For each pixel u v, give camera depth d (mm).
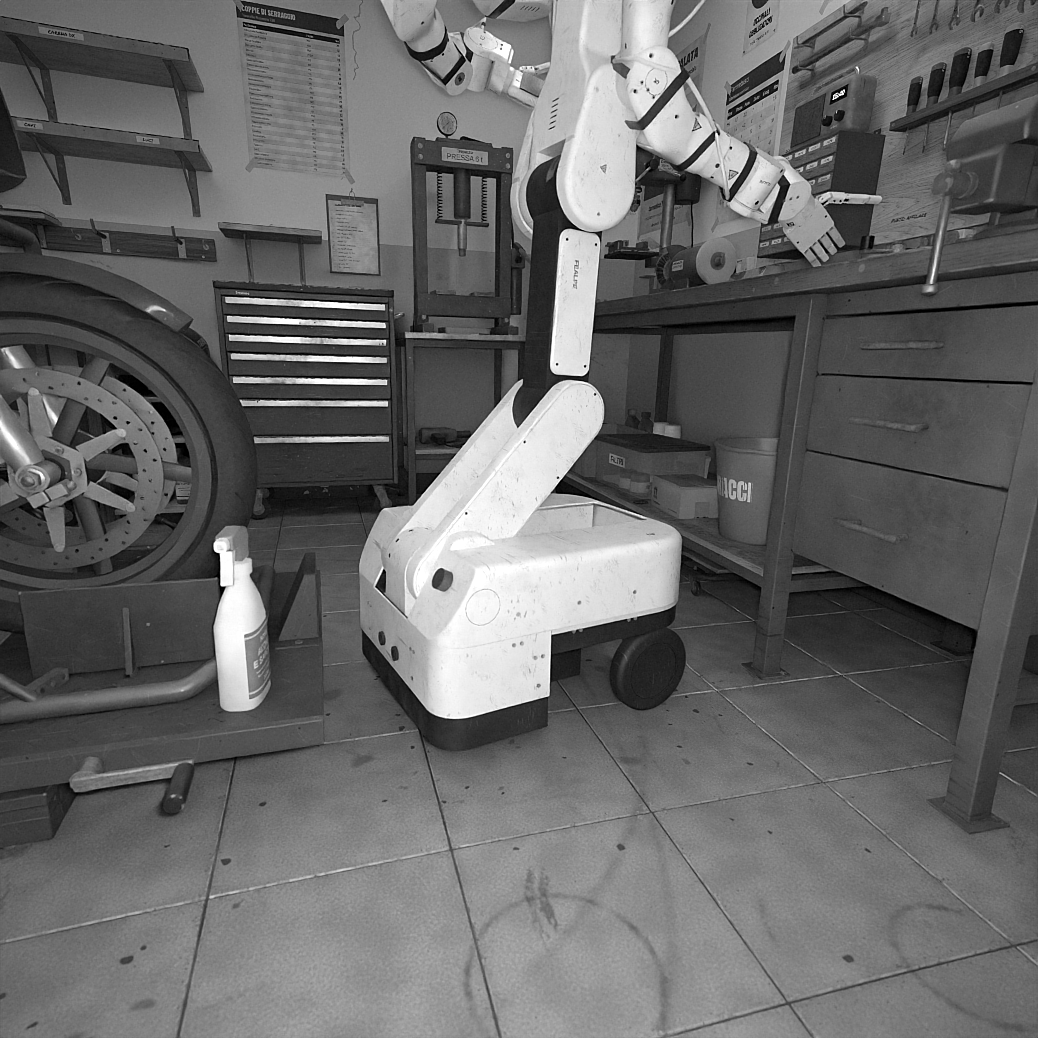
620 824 1084
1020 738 1371
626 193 1261
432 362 3358
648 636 1371
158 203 2885
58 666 1104
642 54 1111
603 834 1061
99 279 1050
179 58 2506
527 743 1297
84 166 2788
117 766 942
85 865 988
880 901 953
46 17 2653
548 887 955
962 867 1023
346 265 3130
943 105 1734
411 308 3267
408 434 2935
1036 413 973
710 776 1212
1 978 821
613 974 829
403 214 3156
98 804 1114
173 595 1126
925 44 1836
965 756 1108
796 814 1121
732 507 1787
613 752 1275
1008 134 921
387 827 1066
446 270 3269
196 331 3038
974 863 1032
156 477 1124
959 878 1002
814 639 1809
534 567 1178
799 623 1914
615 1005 792
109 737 945
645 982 821
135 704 1010
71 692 1063
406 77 3026
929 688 1561
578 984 815
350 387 2830
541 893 945
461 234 3001
